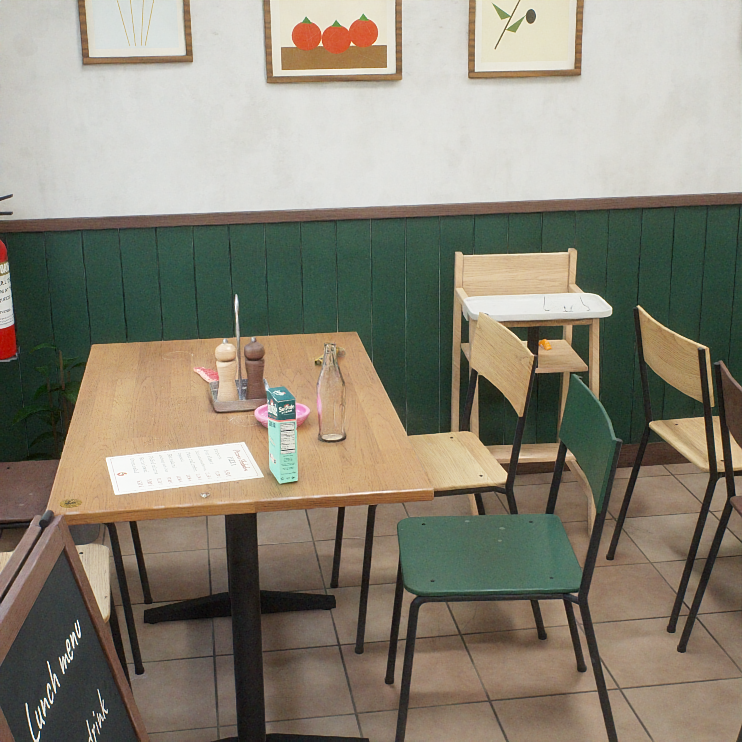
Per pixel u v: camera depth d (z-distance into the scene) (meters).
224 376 2.894
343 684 3.158
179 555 3.894
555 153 4.188
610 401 4.473
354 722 2.994
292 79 3.972
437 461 3.388
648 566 3.778
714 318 4.439
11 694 1.672
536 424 4.458
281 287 4.171
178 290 4.123
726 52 4.175
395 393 4.341
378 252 4.186
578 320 3.832
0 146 3.917
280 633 3.412
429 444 3.516
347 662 3.260
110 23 3.855
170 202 4.046
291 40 3.950
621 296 4.362
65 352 4.127
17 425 4.175
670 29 4.124
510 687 3.134
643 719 2.991
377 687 3.142
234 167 4.043
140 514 2.371
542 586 2.673
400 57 4.002
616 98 4.165
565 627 3.424
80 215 4.015
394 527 4.075
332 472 2.528
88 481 2.499
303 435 2.741
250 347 2.885
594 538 2.600
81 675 1.941
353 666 3.241
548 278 4.121
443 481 3.250
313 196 4.109
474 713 3.024
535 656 3.278
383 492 2.429
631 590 3.629
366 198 4.137
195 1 3.878
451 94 4.079
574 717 3.002
